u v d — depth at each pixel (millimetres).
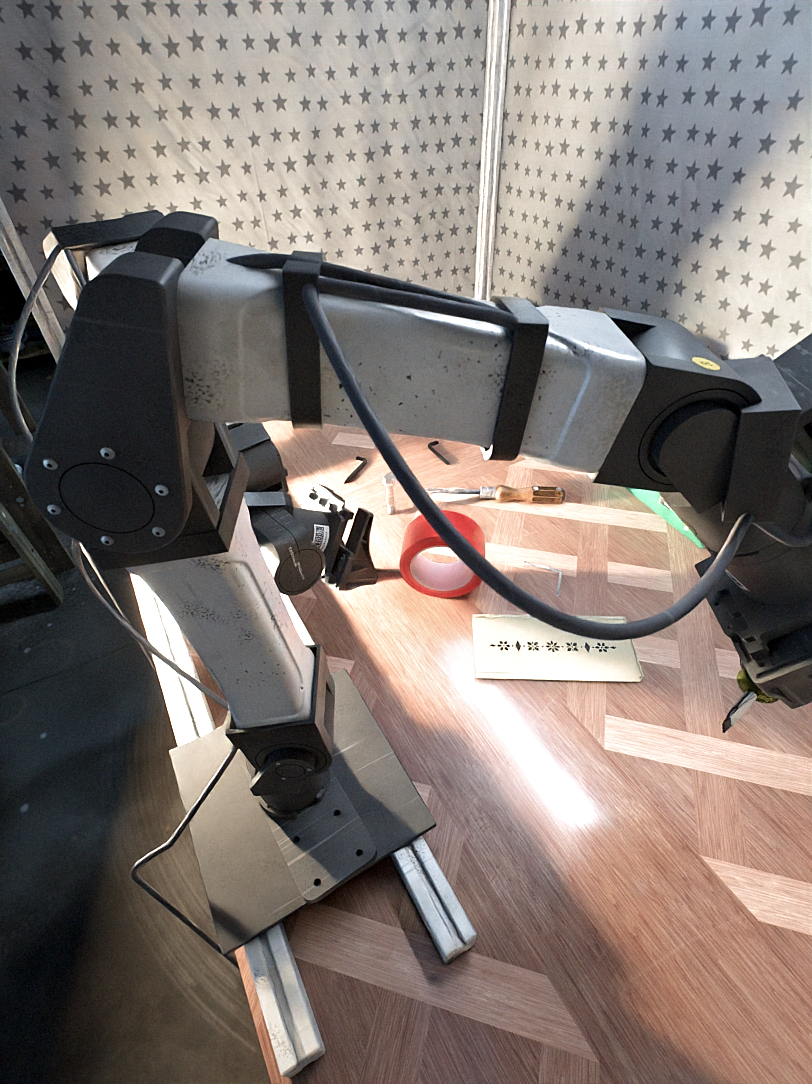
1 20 742
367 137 1038
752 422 222
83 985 1168
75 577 2083
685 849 501
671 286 928
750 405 225
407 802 504
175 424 206
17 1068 1075
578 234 1060
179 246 219
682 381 219
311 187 1042
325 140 1012
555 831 516
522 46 1018
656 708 606
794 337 794
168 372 192
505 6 996
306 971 444
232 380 210
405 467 163
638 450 240
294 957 451
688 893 476
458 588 720
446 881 462
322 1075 399
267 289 197
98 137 855
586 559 782
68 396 196
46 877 1324
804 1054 399
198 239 218
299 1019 399
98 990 1160
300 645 386
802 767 553
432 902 451
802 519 287
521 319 207
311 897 442
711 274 862
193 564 275
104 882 1312
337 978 440
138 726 1613
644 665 648
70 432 206
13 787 1490
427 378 222
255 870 467
